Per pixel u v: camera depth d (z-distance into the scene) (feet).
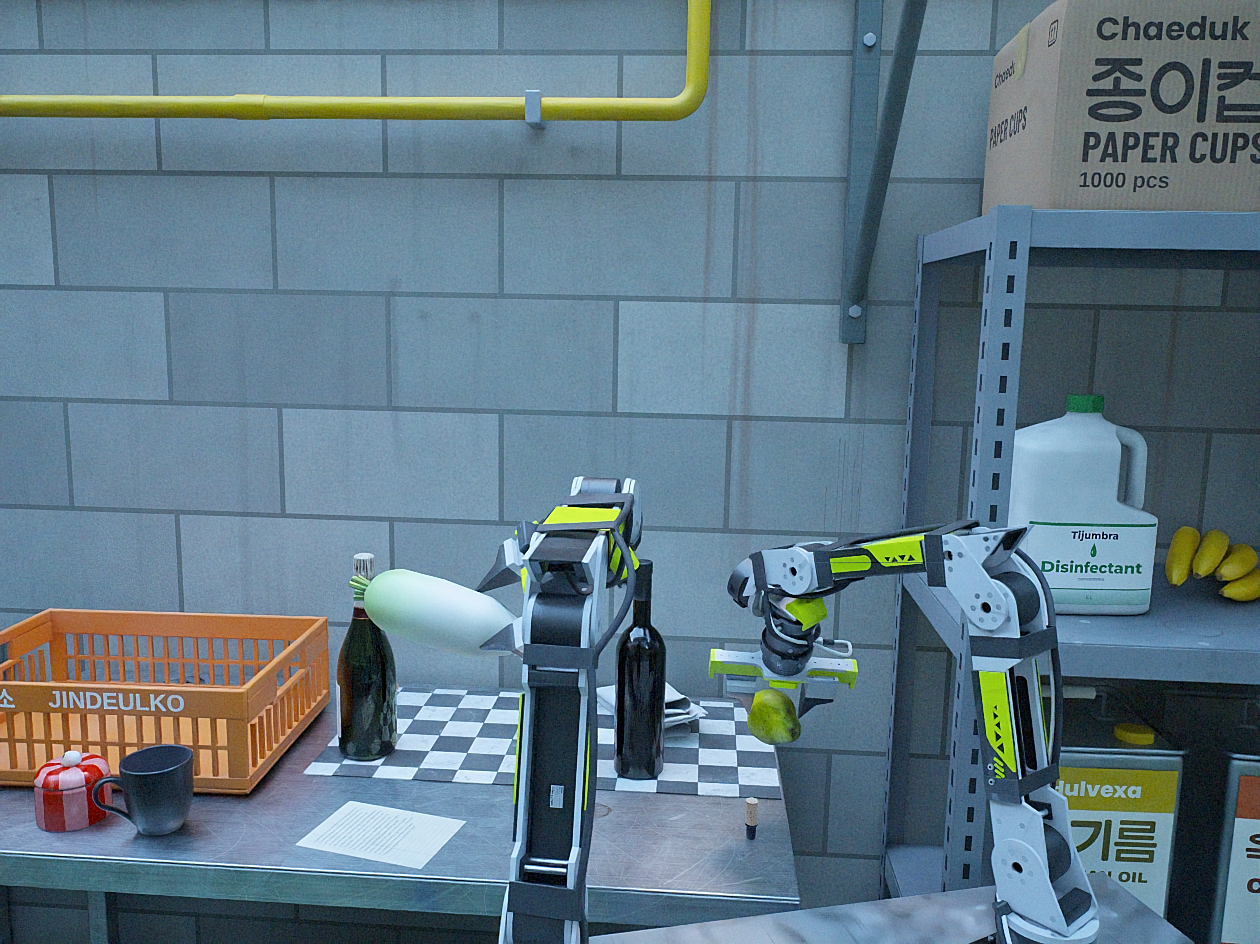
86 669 6.364
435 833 4.408
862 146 5.407
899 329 5.679
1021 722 3.537
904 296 5.649
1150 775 4.574
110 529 6.210
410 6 5.611
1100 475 4.559
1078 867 3.432
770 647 4.183
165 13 5.715
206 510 6.145
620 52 5.565
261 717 4.826
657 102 5.408
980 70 5.442
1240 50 4.138
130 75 5.783
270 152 5.790
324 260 5.861
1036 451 4.576
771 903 3.981
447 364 5.899
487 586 4.167
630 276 5.745
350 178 5.778
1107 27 4.167
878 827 6.133
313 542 6.125
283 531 6.129
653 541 5.968
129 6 5.724
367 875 4.101
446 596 4.021
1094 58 4.188
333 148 5.760
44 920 6.659
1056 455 4.551
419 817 4.543
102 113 5.651
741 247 5.675
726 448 5.852
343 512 6.083
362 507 6.069
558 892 2.949
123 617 5.736
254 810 4.579
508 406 5.910
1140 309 5.566
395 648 6.189
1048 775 3.446
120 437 6.116
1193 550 5.045
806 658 4.173
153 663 5.789
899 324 5.674
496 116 5.498
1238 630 4.488
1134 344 5.597
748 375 5.780
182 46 5.736
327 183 5.792
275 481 6.085
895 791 6.039
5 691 4.638
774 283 5.691
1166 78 4.175
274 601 6.202
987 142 5.275
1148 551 4.626
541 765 3.168
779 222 5.639
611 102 5.425
